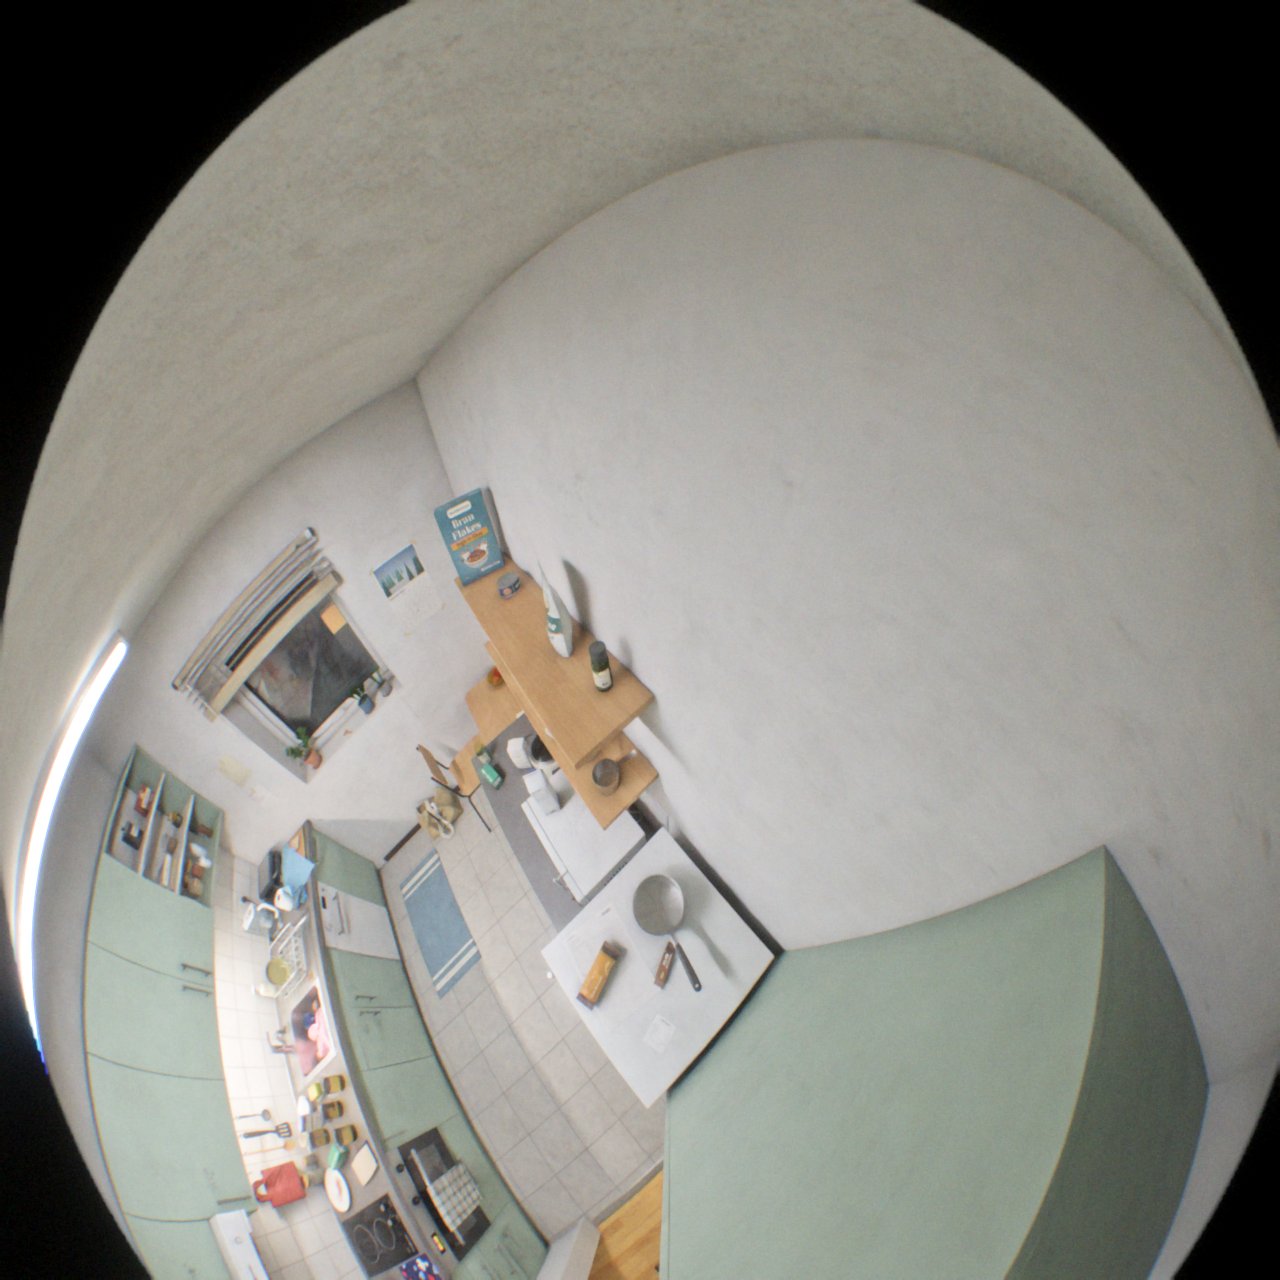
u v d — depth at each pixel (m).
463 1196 0.825
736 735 0.541
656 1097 0.704
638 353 0.249
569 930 0.940
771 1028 0.583
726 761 0.617
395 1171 0.679
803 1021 0.487
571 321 0.266
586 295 0.228
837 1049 0.338
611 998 0.842
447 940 1.970
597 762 0.944
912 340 0.100
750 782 0.584
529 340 0.332
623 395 0.302
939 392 0.108
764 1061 0.491
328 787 1.537
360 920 1.582
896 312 0.095
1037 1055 0.094
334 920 1.334
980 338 0.069
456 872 2.231
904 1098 0.184
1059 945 0.124
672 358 0.231
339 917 1.357
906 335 0.100
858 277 0.094
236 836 1.001
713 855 0.998
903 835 0.334
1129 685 0.076
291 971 0.990
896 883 0.380
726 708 0.523
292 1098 0.644
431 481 1.226
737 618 0.393
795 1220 0.162
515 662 0.784
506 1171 1.238
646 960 0.897
